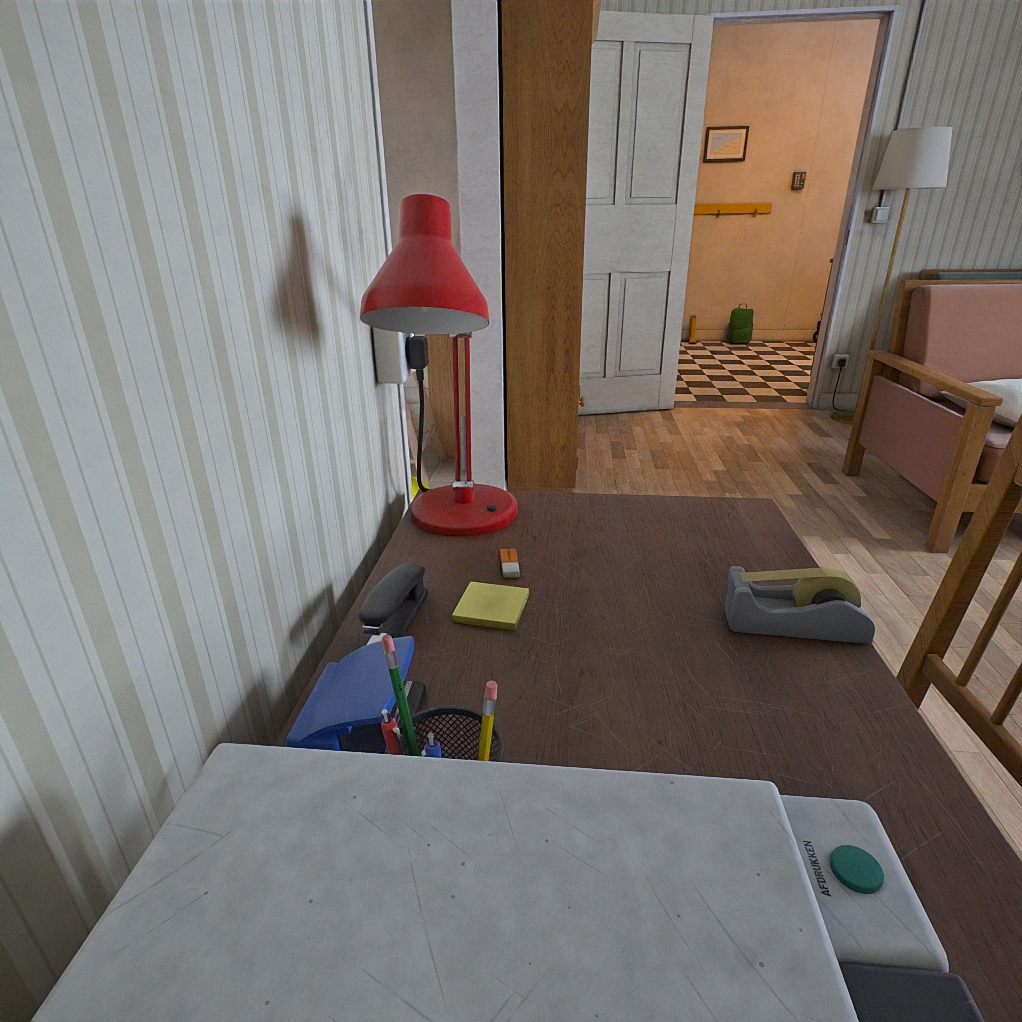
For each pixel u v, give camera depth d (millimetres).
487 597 765
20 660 332
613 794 319
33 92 330
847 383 4021
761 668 655
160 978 244
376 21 3455
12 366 322
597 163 3444
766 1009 232
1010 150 3417
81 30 360
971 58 3267
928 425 2442
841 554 2381
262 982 242
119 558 404
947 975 253
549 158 2247
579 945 253
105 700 395
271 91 583
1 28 310
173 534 459
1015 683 786
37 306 336
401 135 3678
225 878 281
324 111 706
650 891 273
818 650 681
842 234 3758
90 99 368
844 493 2892
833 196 5694
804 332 6200
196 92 469
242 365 547
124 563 409
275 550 620
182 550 470
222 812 312
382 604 668
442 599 781
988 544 865
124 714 413
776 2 3249
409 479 1115
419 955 250
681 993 237
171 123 442
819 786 520
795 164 5619
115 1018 232
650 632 714
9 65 315
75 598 369
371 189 875
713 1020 229
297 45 634
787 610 690
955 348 2609
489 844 294
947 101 3353
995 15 3185
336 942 255
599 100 3319
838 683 633
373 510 930
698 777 328
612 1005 234
